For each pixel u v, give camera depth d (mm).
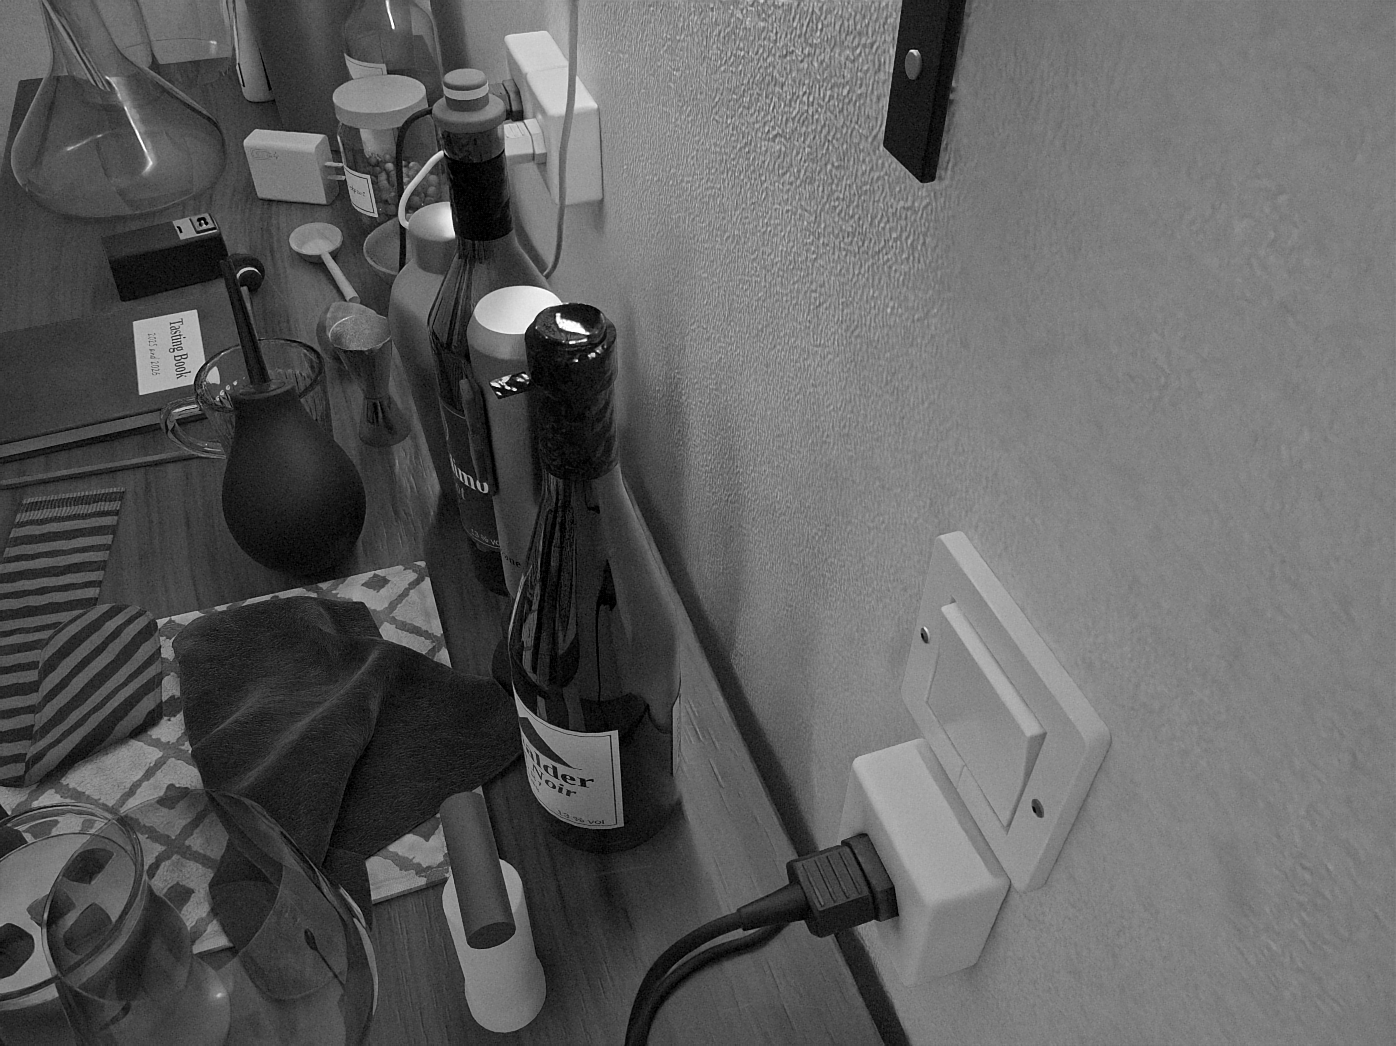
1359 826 230
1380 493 207
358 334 786
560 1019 520
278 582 716
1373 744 222
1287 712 243
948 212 330
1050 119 274
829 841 582
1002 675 344
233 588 712
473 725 630
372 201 983
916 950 402
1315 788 240
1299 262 213
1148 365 260
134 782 603
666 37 541
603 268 786
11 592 704
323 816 565
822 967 539
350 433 824
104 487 778
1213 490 249
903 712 448
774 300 482
